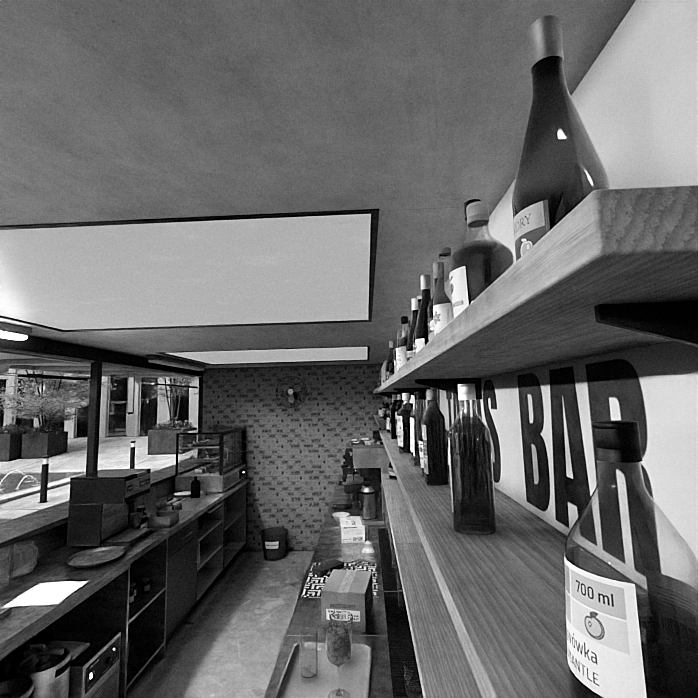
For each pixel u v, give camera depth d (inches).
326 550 109.84
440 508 36.85
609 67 22.52
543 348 20.15
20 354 111.40
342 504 154.89
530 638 16.80
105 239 48.54
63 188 36.36
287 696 55.60
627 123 21.16
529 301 9.99
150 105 26.55
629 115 20.99
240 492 216.98
